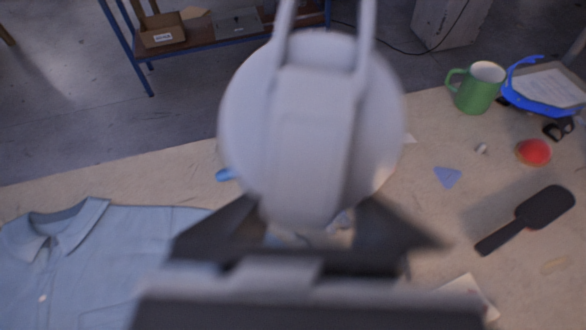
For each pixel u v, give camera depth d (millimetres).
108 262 572
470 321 82
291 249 92
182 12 2644
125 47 1790
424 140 703
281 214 140
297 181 135
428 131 717
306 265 89
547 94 765
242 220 119
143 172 689
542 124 714
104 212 631
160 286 92
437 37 2128
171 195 652
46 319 519
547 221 567
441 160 670
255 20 2016
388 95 144
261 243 94
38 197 665
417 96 782
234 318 85
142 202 646
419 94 786
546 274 528
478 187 629
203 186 661
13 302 538
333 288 90
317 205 137
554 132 699
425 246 96
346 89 131
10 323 519
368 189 155
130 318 87
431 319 83
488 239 547
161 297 89
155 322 85
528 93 770
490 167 655
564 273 527
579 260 538
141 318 86
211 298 89
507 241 564
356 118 146
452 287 89
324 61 143
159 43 1895
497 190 623
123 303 530
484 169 653
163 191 659
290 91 132
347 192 156
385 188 638
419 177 649
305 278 87
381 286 90
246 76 148
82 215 619
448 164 664
